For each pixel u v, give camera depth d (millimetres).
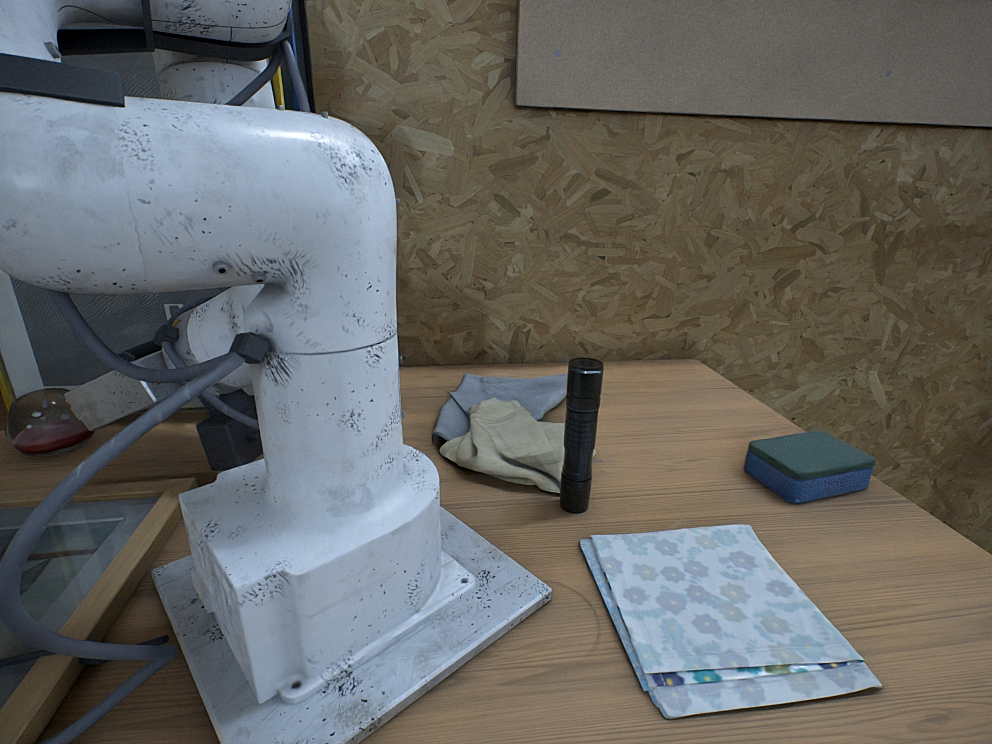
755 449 496
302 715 262
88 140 185
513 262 751
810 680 293
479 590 344
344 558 265
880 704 286
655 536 404
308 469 275
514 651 313
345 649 283
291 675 275
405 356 779
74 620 307
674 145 725
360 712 264
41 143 179
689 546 394
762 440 509
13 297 517
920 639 328
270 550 266
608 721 273
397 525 287
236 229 216
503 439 521
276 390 262
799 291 833
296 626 263
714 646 309
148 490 433
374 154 255
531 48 646
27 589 341
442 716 274
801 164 760
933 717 280
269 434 276
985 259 860
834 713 280
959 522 1074
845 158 766
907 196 801
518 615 327
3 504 414
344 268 246
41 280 198
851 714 280
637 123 708
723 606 338
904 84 727
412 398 666
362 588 279
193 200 203
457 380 729
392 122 665
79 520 407
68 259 192
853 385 913
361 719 261
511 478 487
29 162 177
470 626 316
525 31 639
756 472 497
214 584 278
